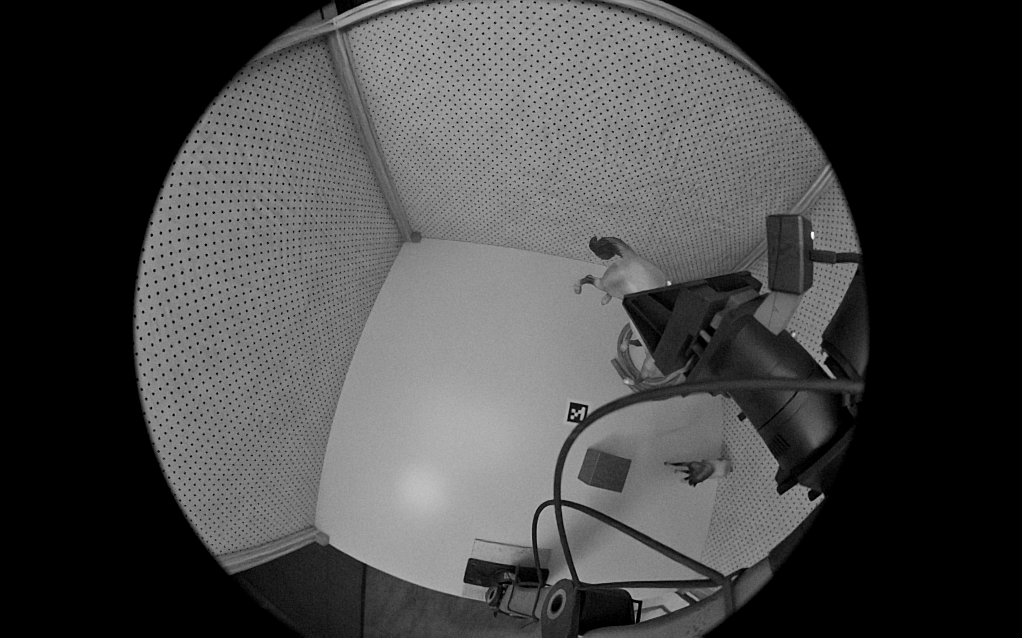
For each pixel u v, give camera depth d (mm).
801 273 56
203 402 166
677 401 531
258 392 285
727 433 460
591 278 266
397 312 639
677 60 158
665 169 367
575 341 605
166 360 104
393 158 475
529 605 177
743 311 91
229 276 207
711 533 348
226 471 184
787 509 166
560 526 140
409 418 526
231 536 138
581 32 174
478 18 172
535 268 697
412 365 579
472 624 760
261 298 280
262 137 173
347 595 765
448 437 510
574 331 616
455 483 467
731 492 358
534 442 506
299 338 388
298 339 385
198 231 133
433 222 682
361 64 236
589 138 365
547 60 237
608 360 583
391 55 230
